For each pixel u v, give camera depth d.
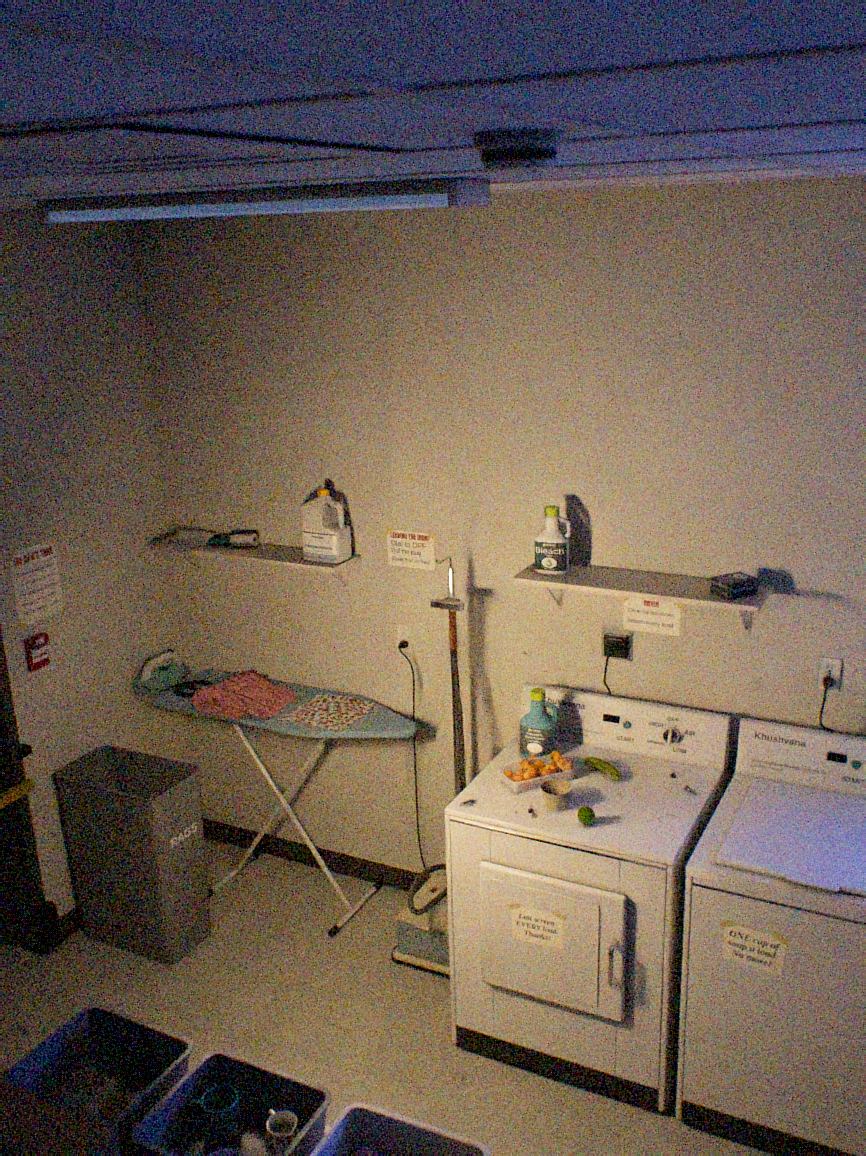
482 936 3.531
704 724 3.692
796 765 3.566
